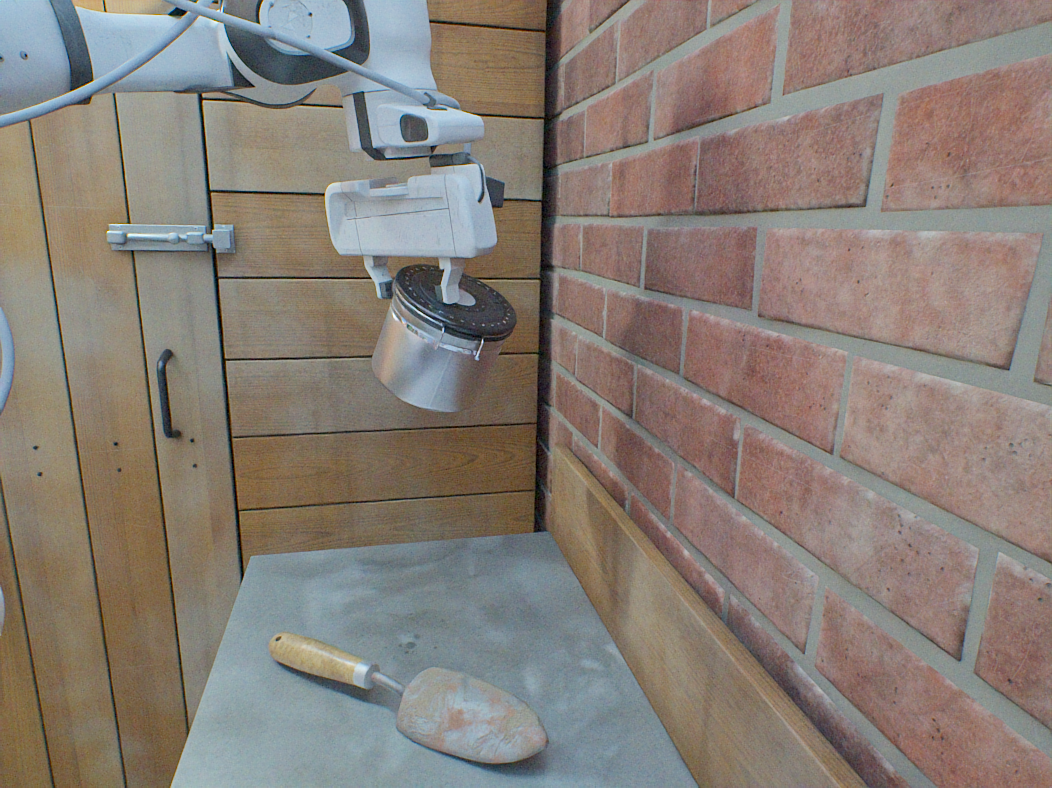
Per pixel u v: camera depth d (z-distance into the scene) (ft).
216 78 2.091
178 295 3.139
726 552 1.868
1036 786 1.005
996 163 1.032
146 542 3.370
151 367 3.185
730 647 1.692
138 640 3.477
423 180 2.034
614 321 2.662
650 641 2.152
